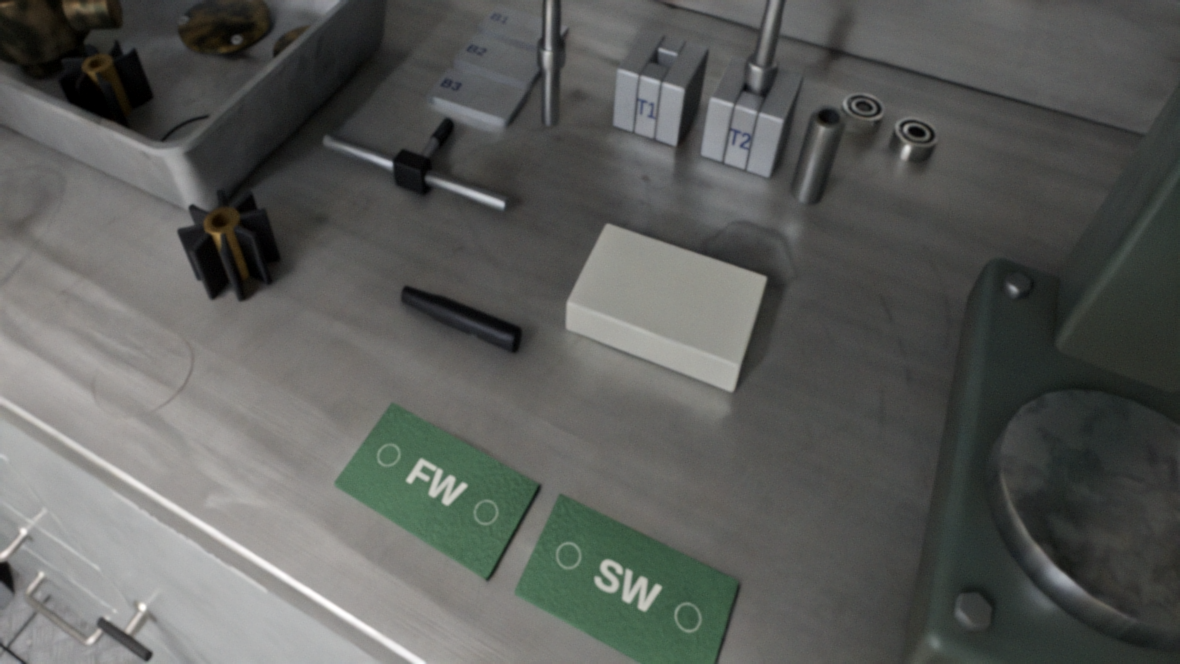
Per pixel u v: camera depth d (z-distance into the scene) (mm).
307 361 455
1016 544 333
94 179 554
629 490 402
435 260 501
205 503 402
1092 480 339
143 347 463
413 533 388
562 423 427
